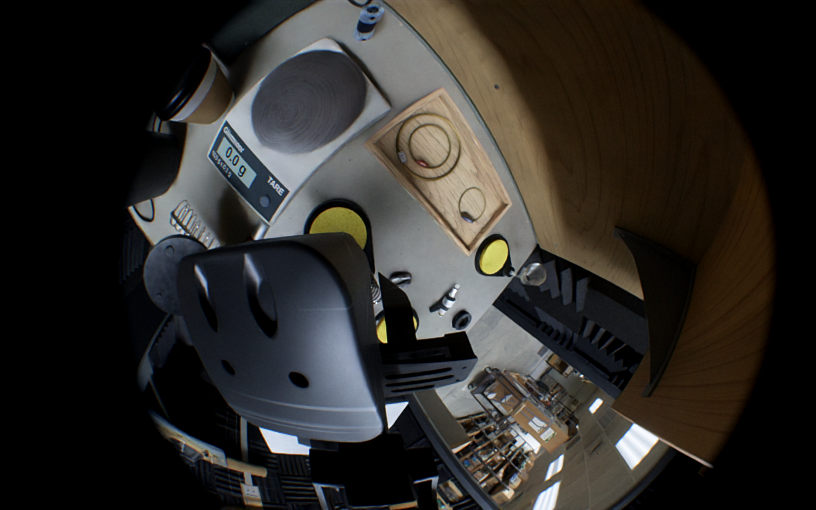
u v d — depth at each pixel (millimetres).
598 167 163
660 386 77
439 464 854
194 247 52
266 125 82
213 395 453
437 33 113
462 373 115
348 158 175
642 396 98
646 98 51
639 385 126
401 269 276
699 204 63
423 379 106
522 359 3788
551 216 324
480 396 3453
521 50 96
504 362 3150
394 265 267
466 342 119
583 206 237
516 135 222
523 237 408
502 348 2755
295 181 129
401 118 171
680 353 72
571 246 346
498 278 416
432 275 312
